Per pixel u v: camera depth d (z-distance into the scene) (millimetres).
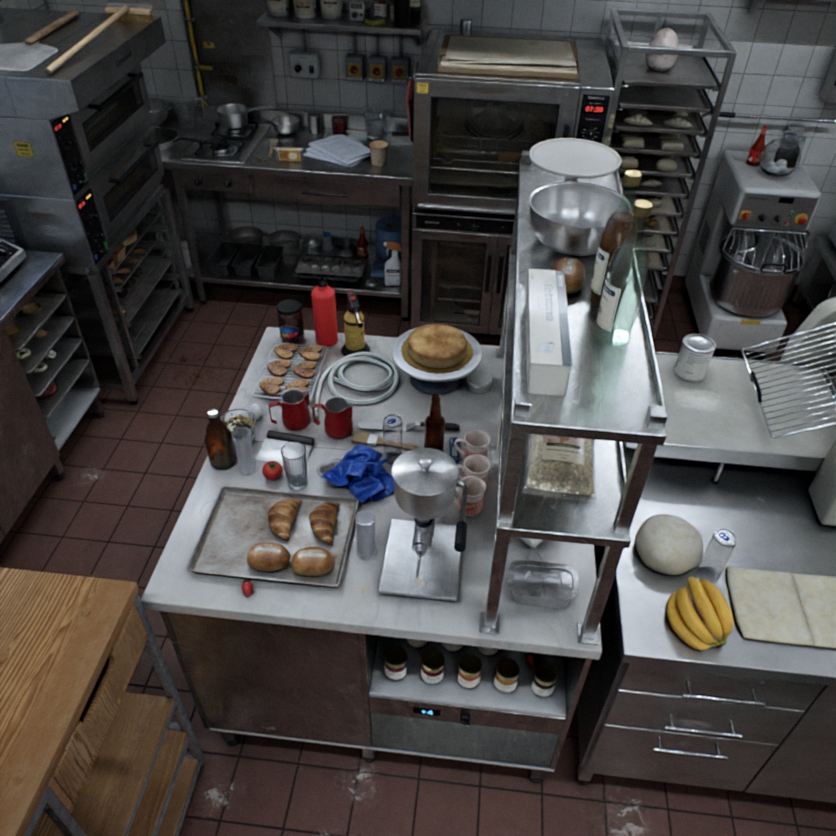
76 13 3256
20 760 1482
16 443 2940
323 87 4061
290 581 1889
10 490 2929
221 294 4518
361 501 2100
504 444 1722
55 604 1750
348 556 1976
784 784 2207
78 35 3077
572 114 3244
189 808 2338
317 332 2627
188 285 4256
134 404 3745
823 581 1940
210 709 2272
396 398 2460
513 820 2333
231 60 4012
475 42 3453
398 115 4118
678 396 2291
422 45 3864
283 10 3672
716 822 2342
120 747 2006
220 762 2445
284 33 3897
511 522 1548
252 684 2133
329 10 3636
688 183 4195
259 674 2089
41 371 3197
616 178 2087
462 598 1886
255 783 2399
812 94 3813
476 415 2406
